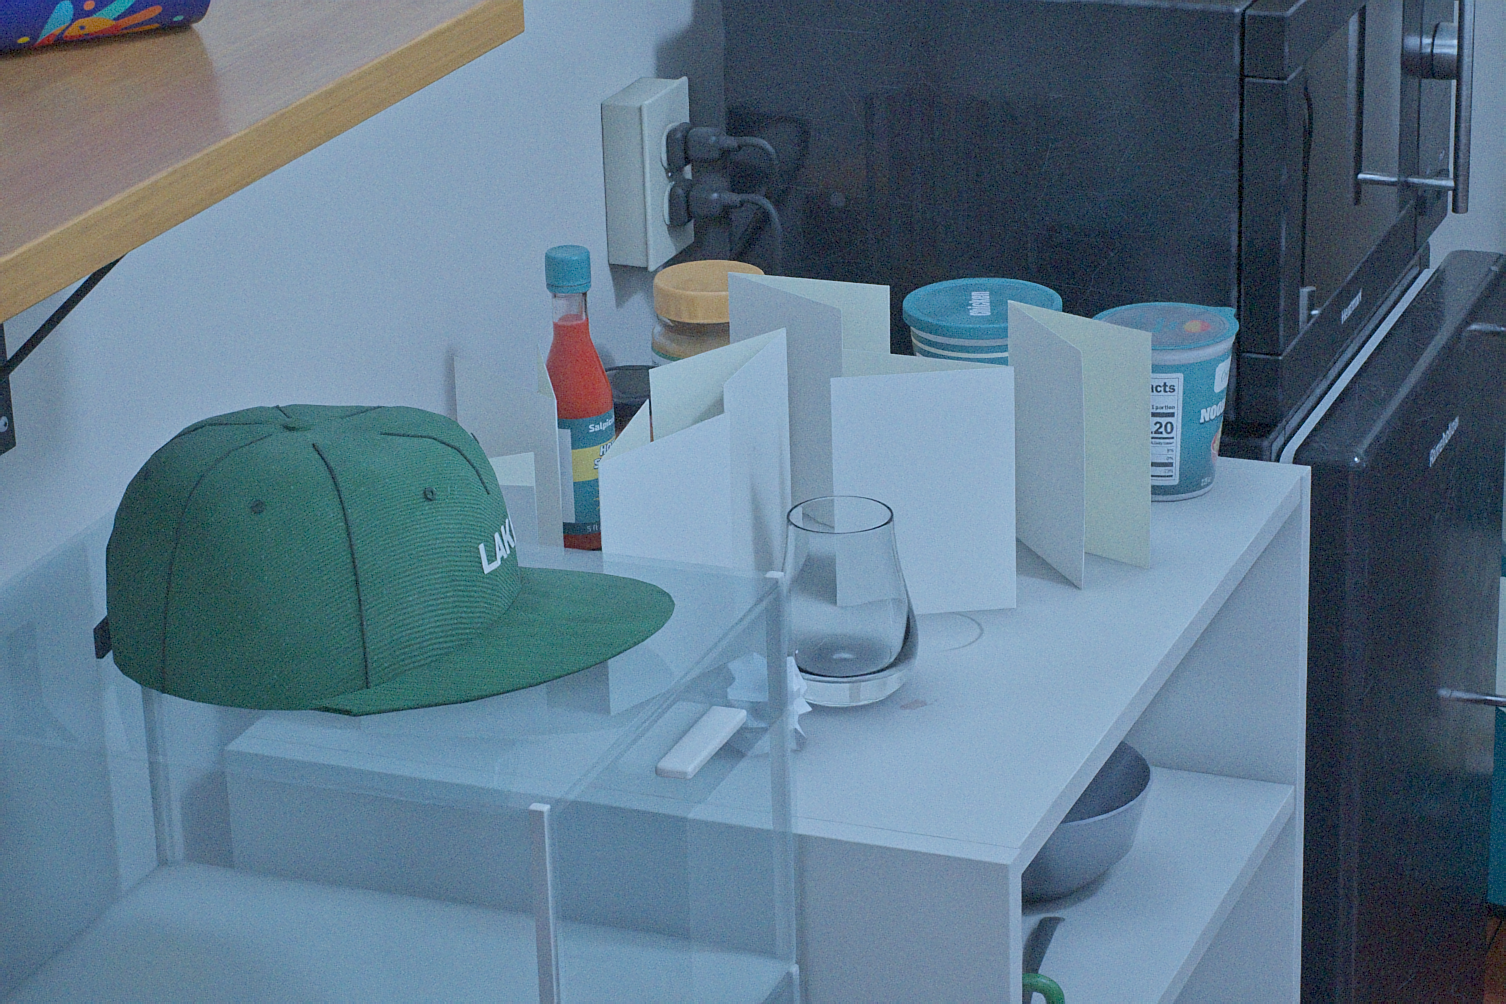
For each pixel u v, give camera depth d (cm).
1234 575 233.6
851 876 200.3
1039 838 201.5
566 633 176.6
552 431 220.6
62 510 200.4
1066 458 229.4
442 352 239.6
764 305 239.0
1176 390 239.4
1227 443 257.0
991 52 252.7
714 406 228.1
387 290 231.8
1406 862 280.0
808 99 258.8
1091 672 218.6
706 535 218.0
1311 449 255.5
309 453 176.0
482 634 176.8
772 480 230.7
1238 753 255.1
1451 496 281.1
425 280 236.4
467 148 239.8
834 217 261.0
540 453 222.2
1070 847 234.7
